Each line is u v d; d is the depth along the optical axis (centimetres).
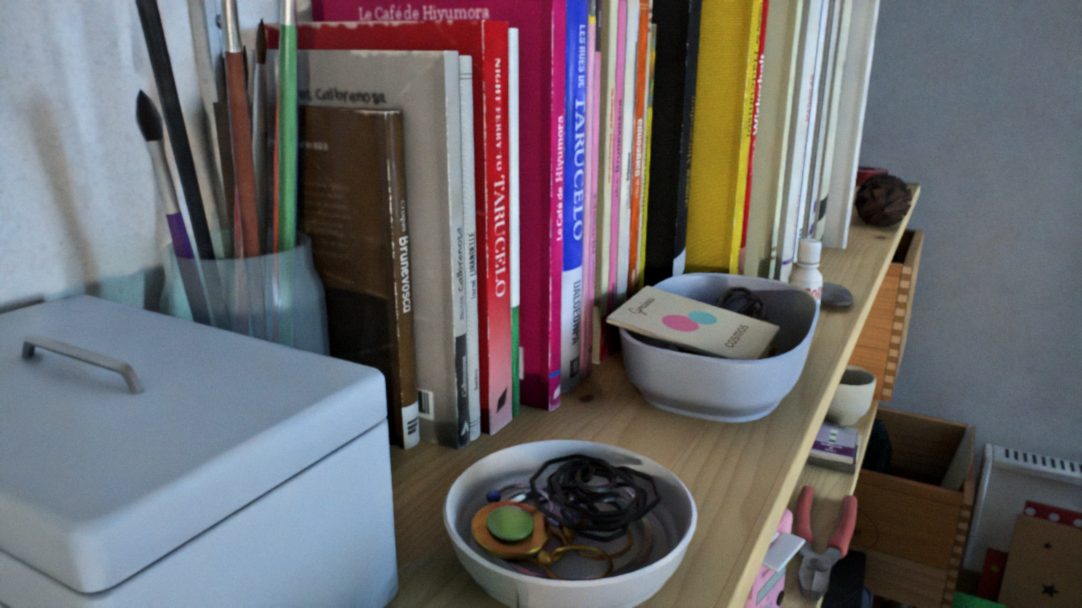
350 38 36.7
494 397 39.0
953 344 120.0
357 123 33.6
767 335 42.8
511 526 29.1
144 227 37.3
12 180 31.8
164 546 18.4
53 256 33.7
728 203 53.9
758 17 50.0
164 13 36.5
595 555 29.3
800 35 56.3
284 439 21.4
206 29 37.4
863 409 92.4
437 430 38.2
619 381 45.9
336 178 35.1
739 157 52.5
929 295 119.7
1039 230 110.2
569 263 41.9
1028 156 108.4
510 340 39.5
